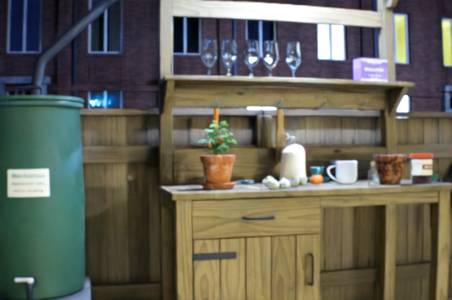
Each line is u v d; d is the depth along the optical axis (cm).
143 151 265.3
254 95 267.3
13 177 206.8
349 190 226.6
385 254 285.4
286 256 223.0
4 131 207.9
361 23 281.4
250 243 219.4
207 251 215.4
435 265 241.3
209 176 224.6
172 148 258.5
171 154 258.3
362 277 293.6
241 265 218.7
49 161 211.3
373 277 295.1
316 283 226.3
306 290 225.3
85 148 258.8
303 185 244.6
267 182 223.8
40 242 209.5
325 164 276.5
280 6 271.0
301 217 224.2
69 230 217.7
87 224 263.5
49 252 211.3
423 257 306.9
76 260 221.8
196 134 275.3
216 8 263.5
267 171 269.5
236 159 265.8
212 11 263.1
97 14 248.0
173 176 259.4
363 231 297.6
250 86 267.1
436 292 240.2
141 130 269.1
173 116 272.5
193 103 260.4
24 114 207.8
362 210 297.2
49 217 211.0
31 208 207.8
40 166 209.4
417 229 305.7
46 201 210.1
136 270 269.5
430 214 291.8
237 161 265.9
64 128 216.6
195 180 261.3
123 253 268.0
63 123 216.3
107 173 265.4
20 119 207.6
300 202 224.0
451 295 312.3
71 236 218.8
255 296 220.3
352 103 279.5
